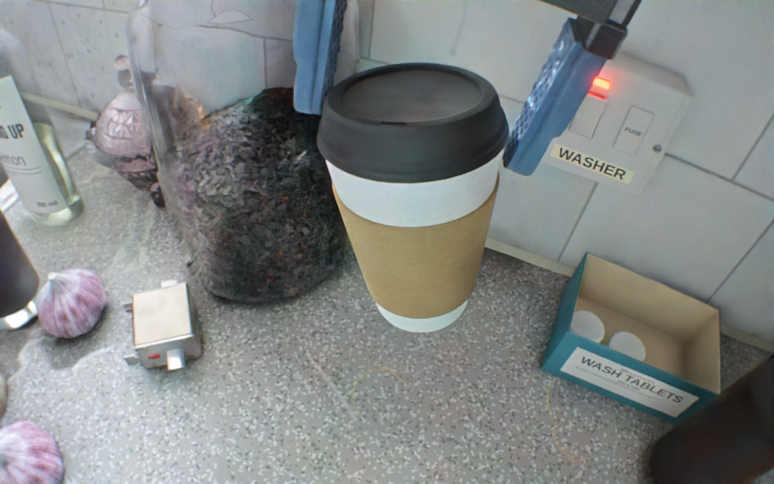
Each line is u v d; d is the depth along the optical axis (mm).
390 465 307
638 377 327
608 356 326
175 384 325
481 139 143
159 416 307
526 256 446
